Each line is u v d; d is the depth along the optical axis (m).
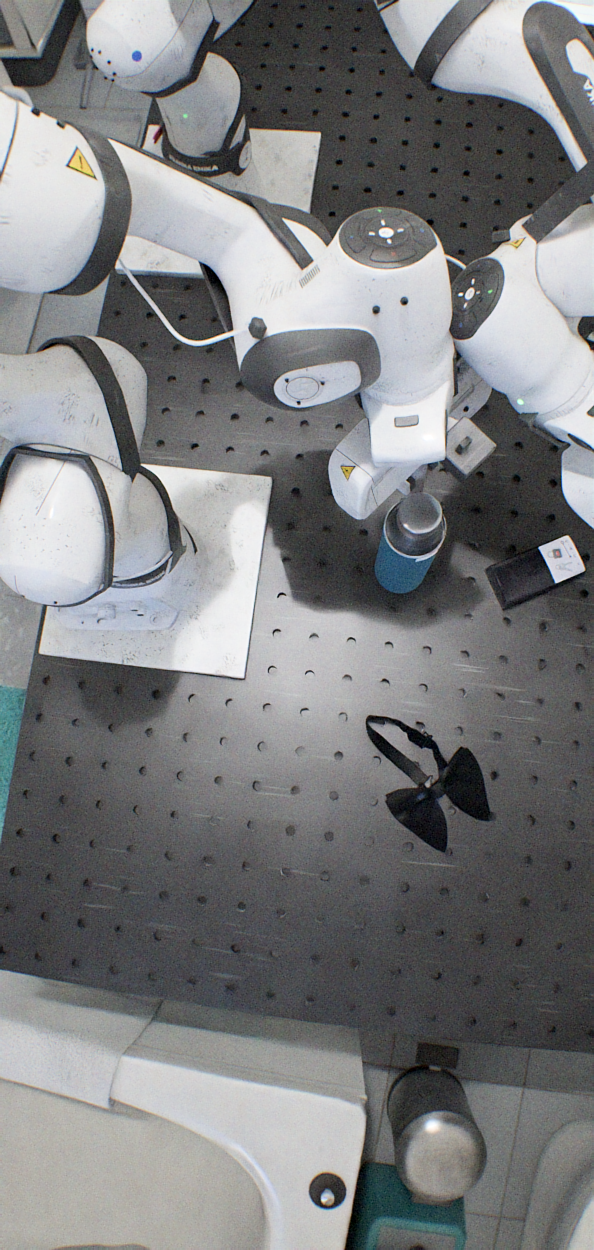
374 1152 1.527
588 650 0.976
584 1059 1.542
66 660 1.007
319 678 0.986
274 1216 1.010
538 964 0.906
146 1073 1.057
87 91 2.062
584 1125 1.472
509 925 0.917
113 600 0.926
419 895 0.929
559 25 0.485
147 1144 1.427
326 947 0.922
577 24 0.492
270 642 0.998
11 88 1.468
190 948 0.930
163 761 0.975
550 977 0.902
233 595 0.997
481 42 0.503
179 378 1.077
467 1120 1.319
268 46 1.201
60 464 0.628
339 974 0.915
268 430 1.056
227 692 0.988
